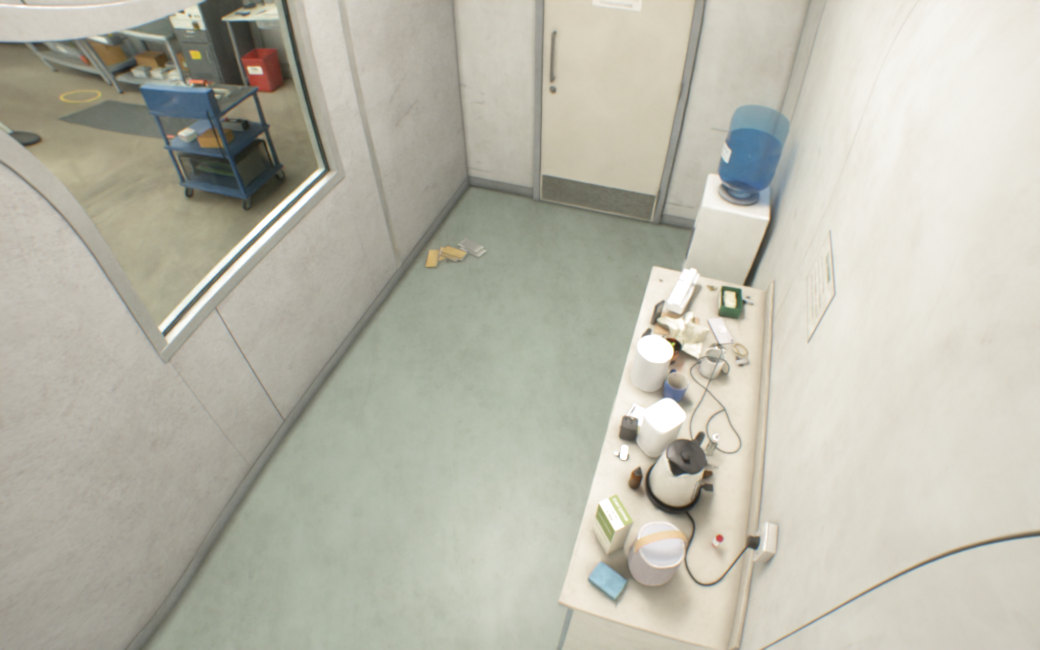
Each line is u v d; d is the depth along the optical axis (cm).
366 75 278.4
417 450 281.6
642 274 371.6
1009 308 65.0
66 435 161.4
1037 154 70.2
